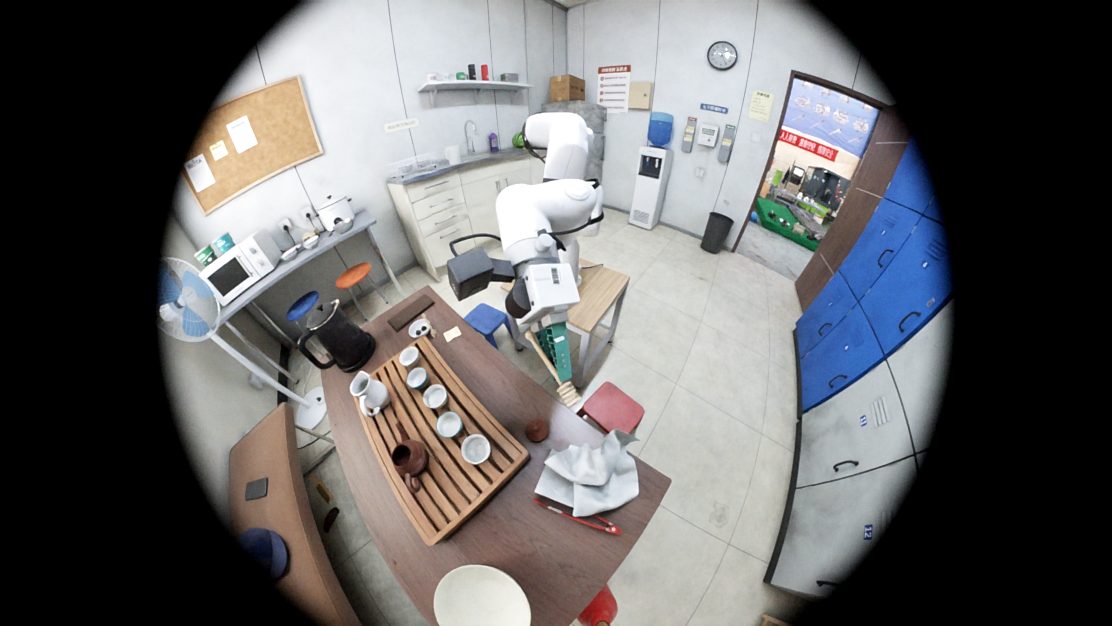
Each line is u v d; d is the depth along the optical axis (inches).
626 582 17.59
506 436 16.88
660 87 62.76
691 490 26.78
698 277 70.15
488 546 11.41
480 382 22.76
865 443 11.58
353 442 16.17
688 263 76.76
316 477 23.87
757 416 34.07
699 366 44.88
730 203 74.33
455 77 50.93
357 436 16.74
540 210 11.15
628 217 109.29
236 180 18.89
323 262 49.76
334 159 39.19
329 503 21.21
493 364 24.47
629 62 61.88
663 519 24.13
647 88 64.57
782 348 45.79
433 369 23.40
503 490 14.97
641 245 86.11
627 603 15.08
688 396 39.91
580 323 30.17
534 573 10.00
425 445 15.75
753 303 59.89
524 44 57.52
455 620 5.95
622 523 12.71
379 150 48.44
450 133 63.10
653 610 13.59
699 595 13.76
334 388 20.46
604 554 10.98
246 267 23.18
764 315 55.62
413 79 42.24
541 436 18.25
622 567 19.43
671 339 51.08
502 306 60.86
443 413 16.75
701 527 21.88
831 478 14.15
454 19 35.72
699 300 61.33
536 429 18.24
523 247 10.35
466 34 42.04
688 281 68.36
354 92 32.55
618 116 82.74
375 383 16.83
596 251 82.00
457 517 11.73
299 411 32.45
